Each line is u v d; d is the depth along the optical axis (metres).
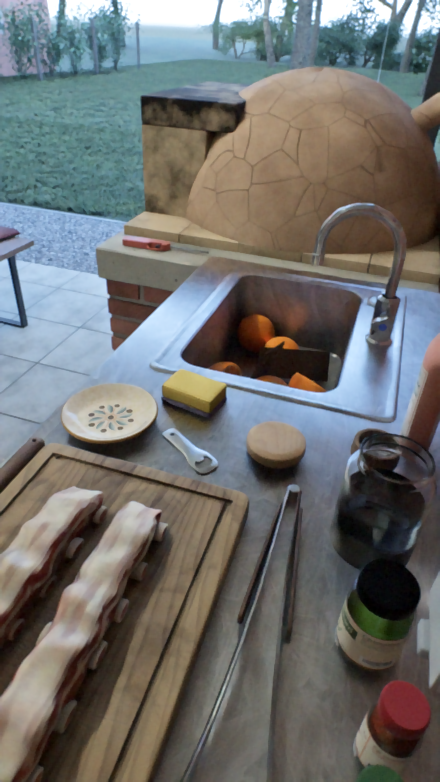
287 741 0.459
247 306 1.363
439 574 0.354
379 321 0.983
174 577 0.556
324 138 1.435
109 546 0.544
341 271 1.472
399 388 0.926
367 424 0.836
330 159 1.429
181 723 0.467
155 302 1.596
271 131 1.464
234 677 0.502
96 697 0.454
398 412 0.867
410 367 0.986
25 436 2.119
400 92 15.369
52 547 0.535
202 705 0.480
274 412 0.852
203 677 0.501
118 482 0.667
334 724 0.472
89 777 0.406
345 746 0.458
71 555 0.559
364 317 1.146
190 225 1.657
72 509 0.579
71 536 0.568
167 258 1.496
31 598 0.504
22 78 13.622
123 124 8.412
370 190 1.447
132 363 0.955
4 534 0.592
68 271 3.519
